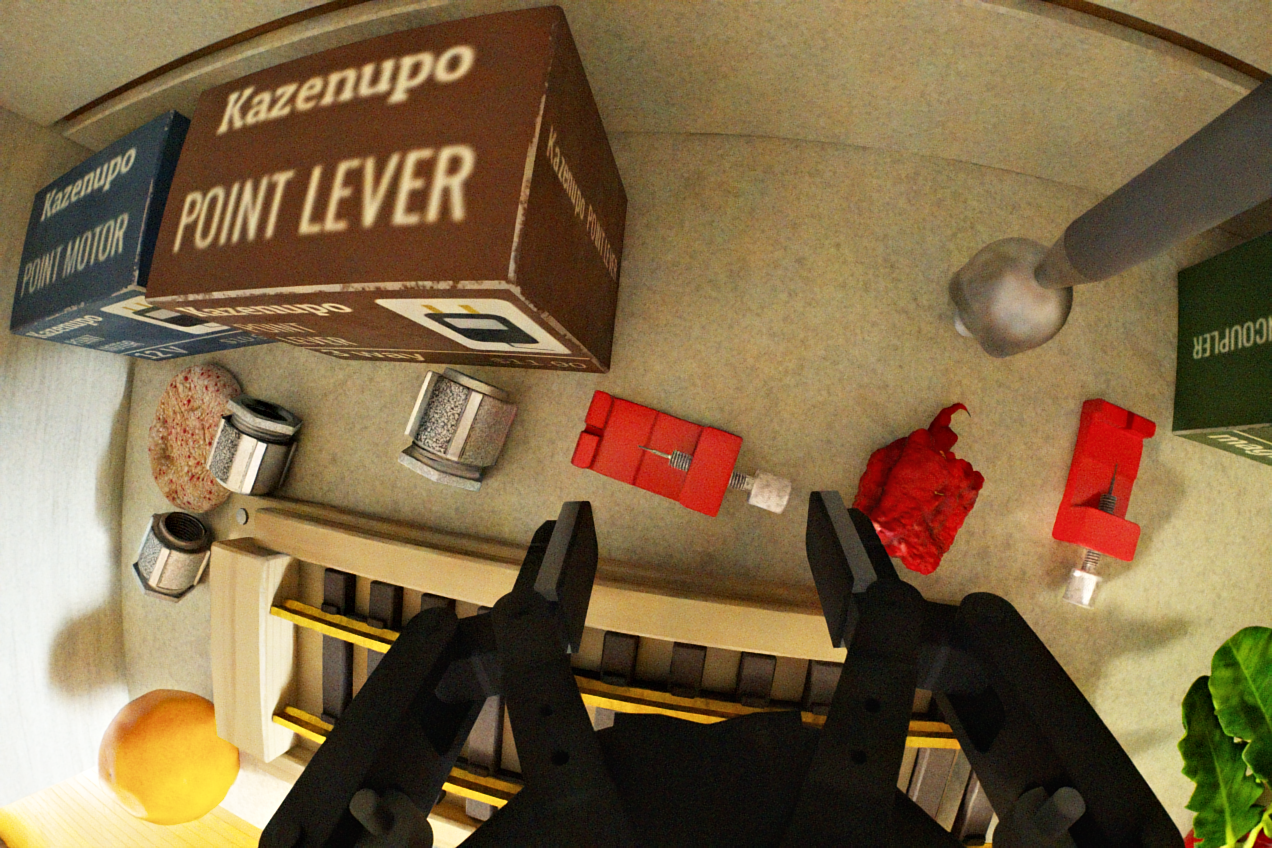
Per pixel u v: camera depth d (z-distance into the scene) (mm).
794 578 171
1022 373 158
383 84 99
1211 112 91
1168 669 140
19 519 173
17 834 1194
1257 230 127
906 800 59
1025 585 155
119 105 152
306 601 192
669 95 160
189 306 116
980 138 146
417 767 83
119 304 139
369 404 202
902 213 167
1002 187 160
